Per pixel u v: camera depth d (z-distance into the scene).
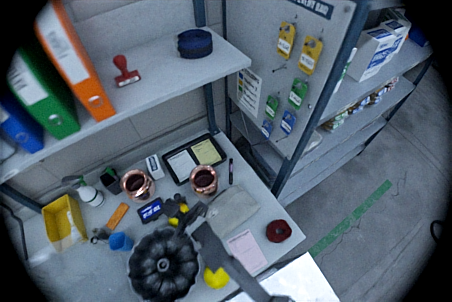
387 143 2.116
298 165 0.955
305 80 0.509
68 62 0.309
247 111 0.875
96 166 0.904
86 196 0.794
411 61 0.806
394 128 2.237
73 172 0.849
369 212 1.708
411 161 1.977
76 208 0.850
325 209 1.745
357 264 1.480
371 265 1.465
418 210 1.680
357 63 0.679
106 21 0.506
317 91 0.496
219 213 0.820
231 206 0.849
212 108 0.976
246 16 0.586
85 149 0.805
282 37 0.479
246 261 0.752
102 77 0.518
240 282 0.473
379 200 1.763
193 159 1.008
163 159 1.006
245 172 0.965
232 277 0.475
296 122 0.625
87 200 0.805
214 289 0.703
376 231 1.611
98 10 0.499
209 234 0.515
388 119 1.607
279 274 0.824
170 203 0.582
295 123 0.631
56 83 0.383
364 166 1.967
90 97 0.376
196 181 0.944
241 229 0.821
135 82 0.498
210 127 1.089
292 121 0.603
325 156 1.443
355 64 0.688
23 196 0.725
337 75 0.451
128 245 0.734
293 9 0.434
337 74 0.447
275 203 0.877
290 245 0.780
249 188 0.919
